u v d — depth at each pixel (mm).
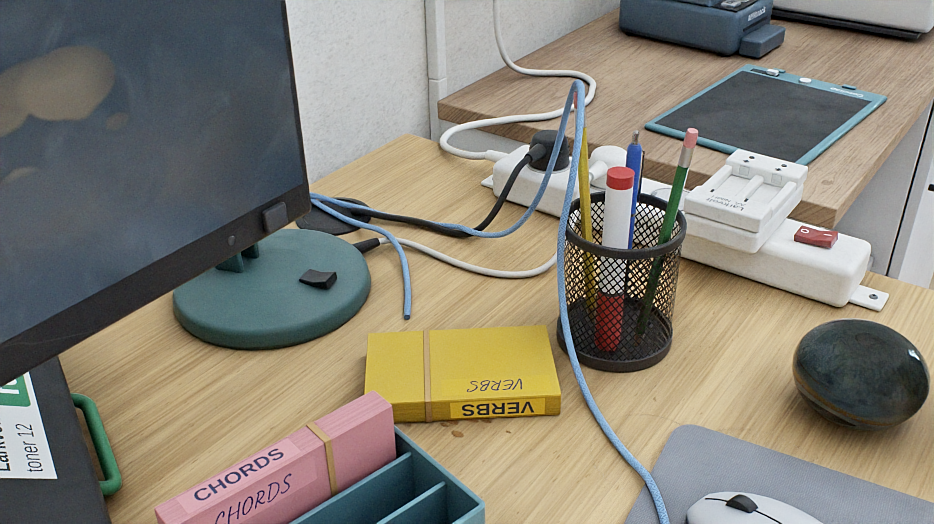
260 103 416
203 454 556
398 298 696
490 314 676
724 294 694
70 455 495
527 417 580
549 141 783
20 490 454
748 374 613
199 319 649
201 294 672
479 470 541
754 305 681
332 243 733
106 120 354
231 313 651
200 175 401
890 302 681
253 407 592
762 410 582
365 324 668
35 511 445
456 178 866
